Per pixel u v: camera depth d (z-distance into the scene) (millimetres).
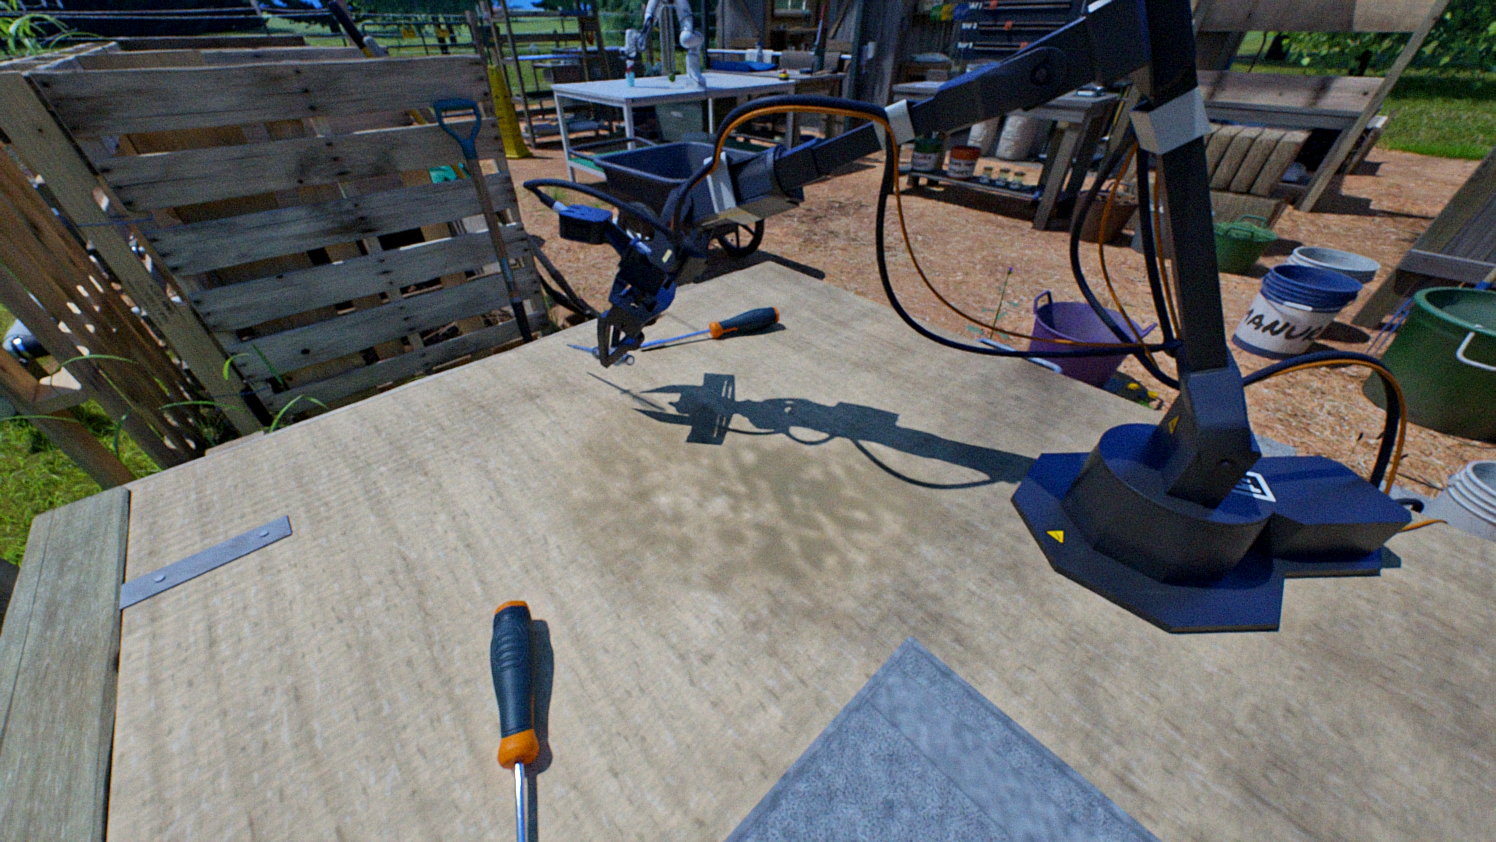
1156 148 322
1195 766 333
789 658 391
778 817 310
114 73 1210
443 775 332
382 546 478
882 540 479
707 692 372
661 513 507
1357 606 422
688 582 444
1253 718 355
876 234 445
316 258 2563
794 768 330
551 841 305
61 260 1665
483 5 7880
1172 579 427
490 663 367
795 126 5190
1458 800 317
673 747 344
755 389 676
